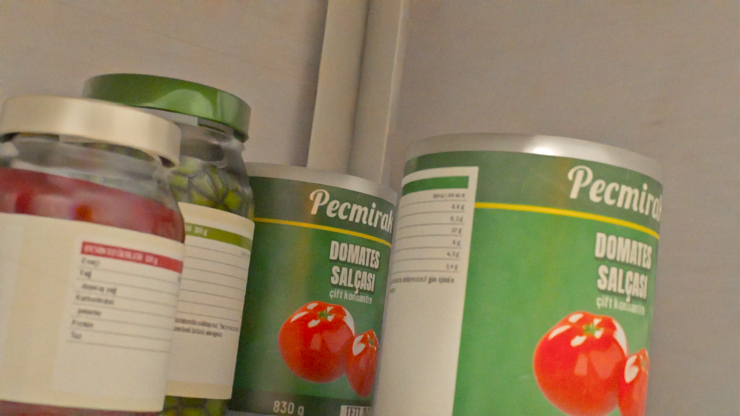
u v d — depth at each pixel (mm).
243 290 443
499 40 693
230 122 437
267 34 683
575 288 368
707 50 576
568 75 645
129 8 620
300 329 478
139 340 339
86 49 602
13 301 324
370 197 502
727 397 530
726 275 543
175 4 640
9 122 346
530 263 368
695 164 568
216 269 421
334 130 692
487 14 706
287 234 482
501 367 364
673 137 582
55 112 339
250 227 444
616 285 375
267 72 682
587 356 367
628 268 379
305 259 482
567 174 373
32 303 323
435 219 386
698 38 582
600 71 627
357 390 495
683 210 569
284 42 692
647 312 390
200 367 415
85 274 328
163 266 347
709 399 537
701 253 556
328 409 481
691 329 552
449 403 368
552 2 665
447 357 371
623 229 379
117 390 332
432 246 385
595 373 368
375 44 702
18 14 577
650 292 393
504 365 364
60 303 325
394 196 522
